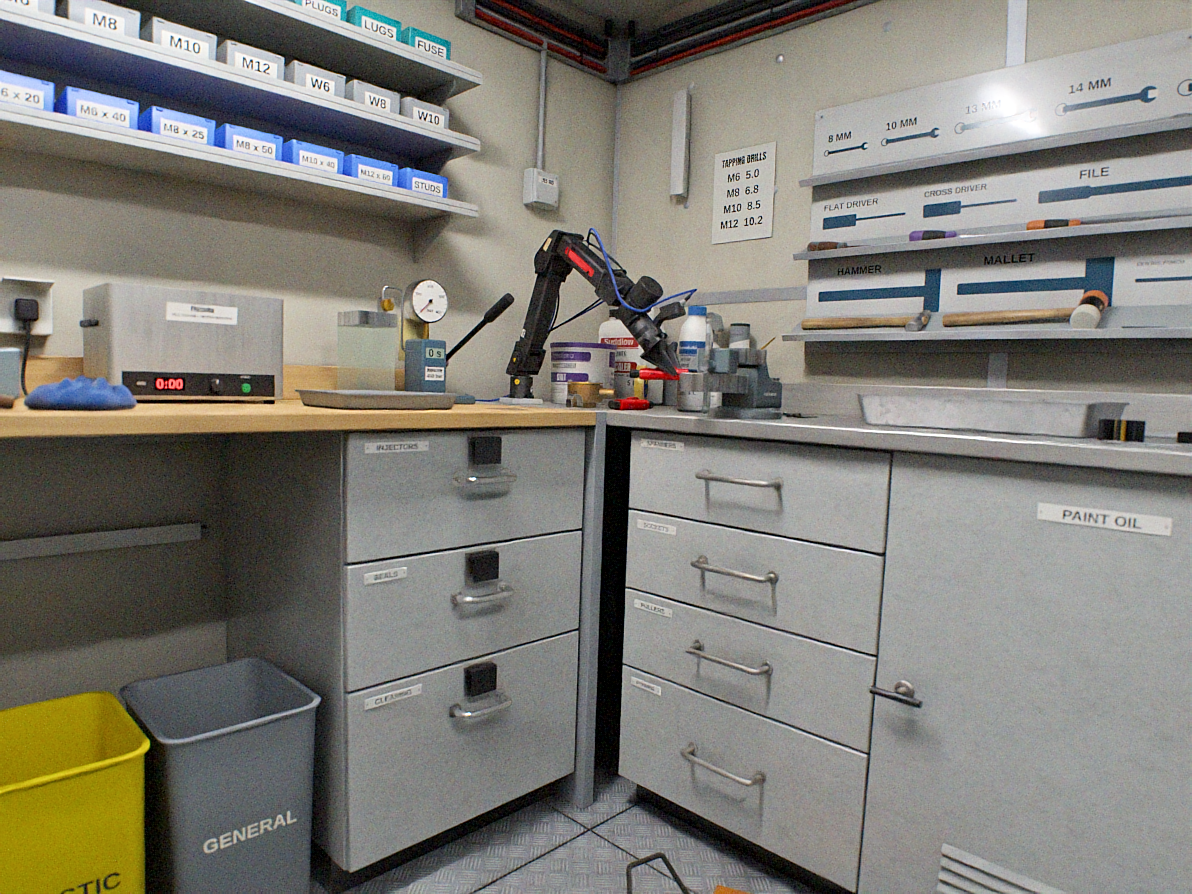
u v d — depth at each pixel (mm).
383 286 1895
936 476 1182
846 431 1259
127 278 1488
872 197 1829
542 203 2190
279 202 1691
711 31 2134
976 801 1152
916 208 1755
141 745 1111
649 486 1601
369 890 1392
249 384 1387
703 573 1510
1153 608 983
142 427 1001
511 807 1668
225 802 1183
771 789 1415
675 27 2241
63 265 1407
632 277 2405
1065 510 1054
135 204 1485
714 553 1489
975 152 1594
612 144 2424
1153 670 985
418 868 1464
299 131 1708
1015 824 1113
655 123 2314
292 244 1721
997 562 1122
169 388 1289
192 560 1623
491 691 1508
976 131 1653
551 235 1854
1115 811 1019
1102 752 1029
